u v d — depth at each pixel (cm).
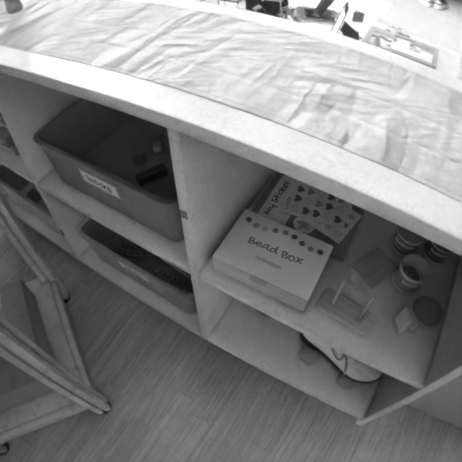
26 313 85.1
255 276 66.8
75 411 83.0
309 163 38.0
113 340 107.8
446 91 48.8
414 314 64.9
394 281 71.0
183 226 61.2
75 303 114.4
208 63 49.6
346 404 90.3
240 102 43.9
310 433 92.8
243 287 71.2
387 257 70.0
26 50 55.7
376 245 77.2
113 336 108.5
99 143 93.9
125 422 93.5
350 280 72.3
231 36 55.4
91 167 68.5
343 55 52.7
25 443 86.9
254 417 95.7
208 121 41.8
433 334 65.2
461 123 44.0
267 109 43.2
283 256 69.3
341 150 39.4
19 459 84.1
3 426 76.5
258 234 72.1
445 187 36.6
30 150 79.9
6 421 77.4
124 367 103.0
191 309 102.6
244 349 99.6
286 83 46.9
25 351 52.7
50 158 78.5
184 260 74.4
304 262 68.6
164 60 50.4
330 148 39.5
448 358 54.7
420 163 38.6
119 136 96.0
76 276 120.2
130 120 99.1
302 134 40.7
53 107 80.2
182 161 48.6
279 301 69.4
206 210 62.9
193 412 96.2
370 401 90.5
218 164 59.0
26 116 74.2
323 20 111.8
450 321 63.0
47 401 81.7
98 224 110.4
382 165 38.2
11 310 85.3
